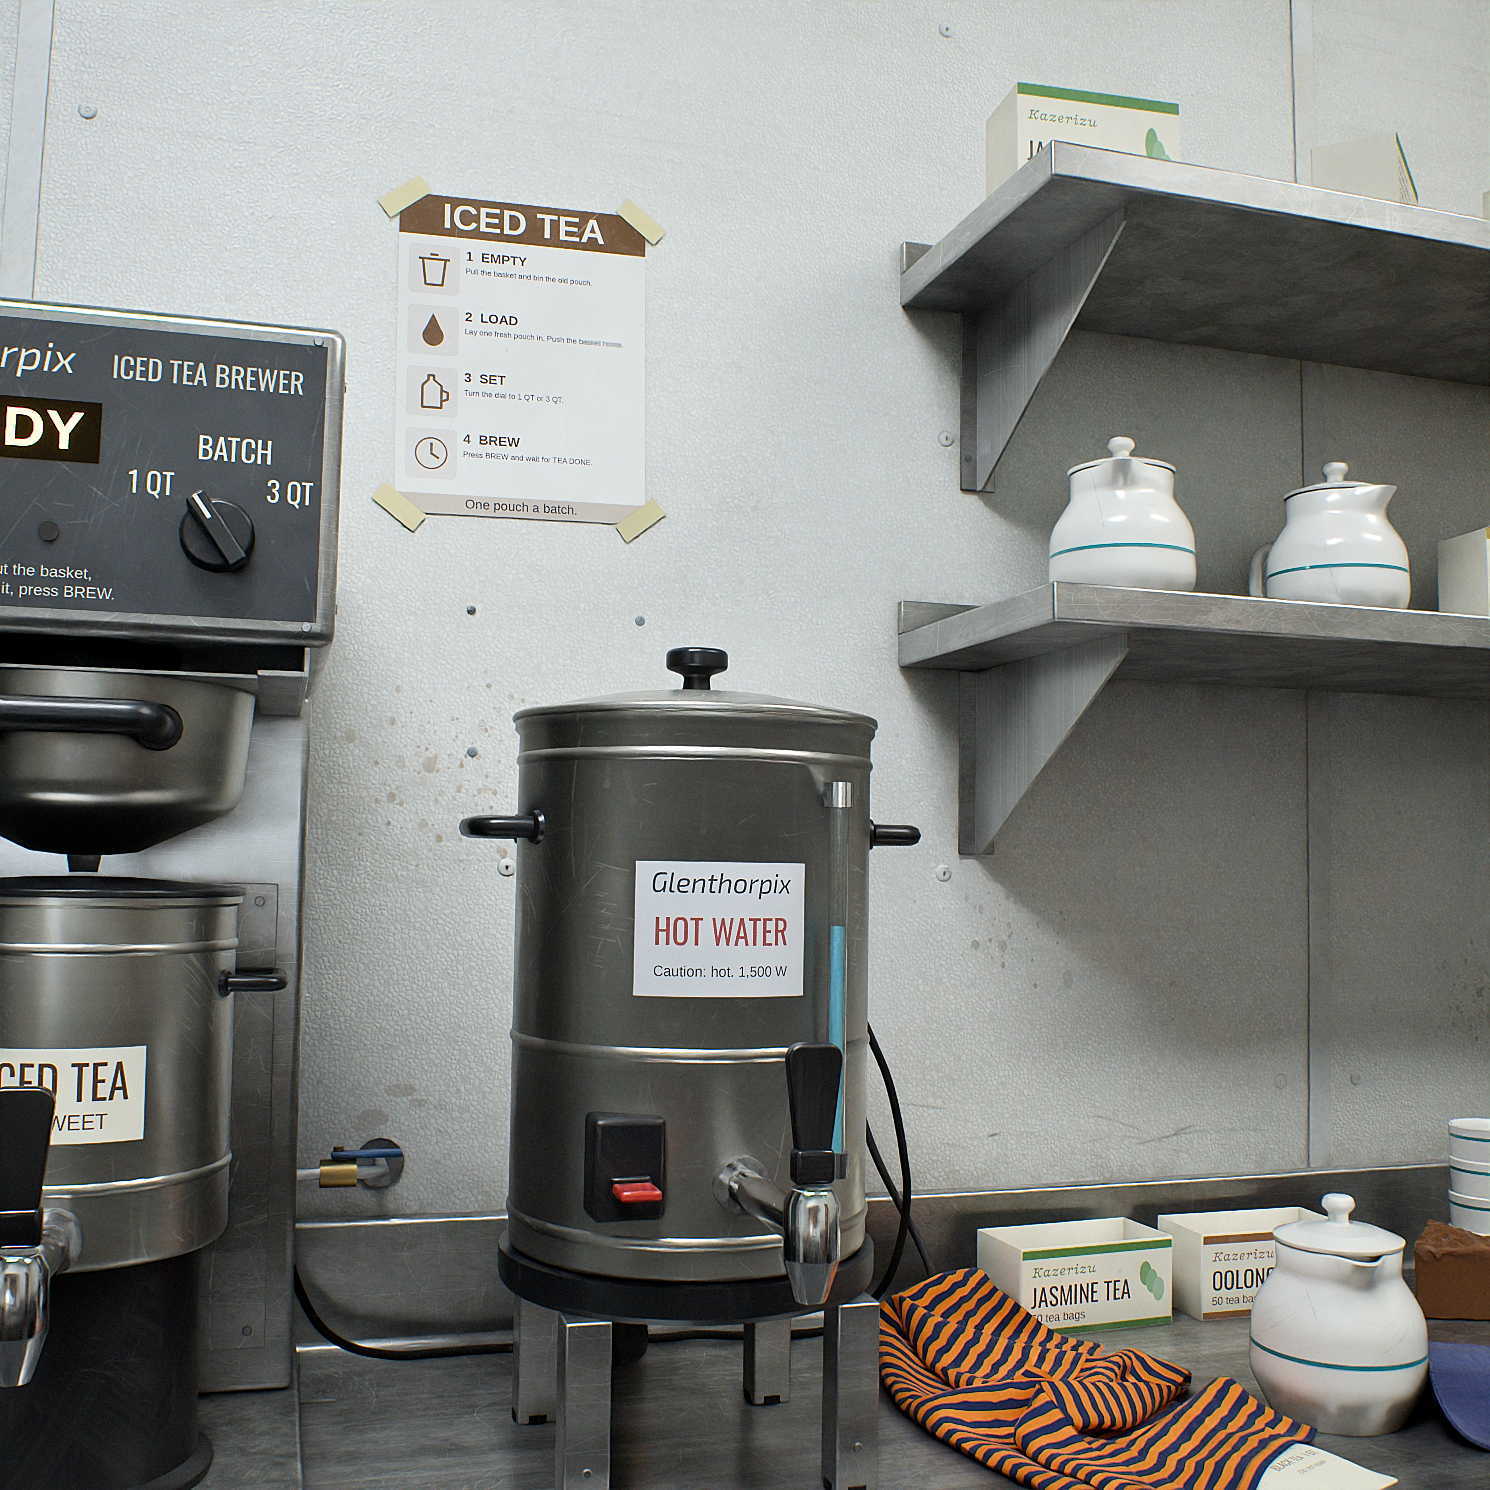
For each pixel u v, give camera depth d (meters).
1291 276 1.349
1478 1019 1.587
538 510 1.333
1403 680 1.454
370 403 1.299
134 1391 0.834
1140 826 1.485
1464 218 1.275
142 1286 0.841
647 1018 0.922
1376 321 1.454
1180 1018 1.484
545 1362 1.063
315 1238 1.209
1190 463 1.529
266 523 0.813
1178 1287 1.355
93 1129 0.814
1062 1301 1.277
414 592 1.300
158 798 0.848
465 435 1.319
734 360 1.396
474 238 1.333
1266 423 1.559
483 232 1.336
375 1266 1.221
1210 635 1.194
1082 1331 1.281
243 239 1.277
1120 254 1.310
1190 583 1.281
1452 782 1.596
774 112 1.424
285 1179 1.035
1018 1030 1.434
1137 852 1.482
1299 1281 1.077
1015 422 1.381
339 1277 1.213
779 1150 0.929
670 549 1.367
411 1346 1.220
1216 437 1.540
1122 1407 1.047
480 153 1.341
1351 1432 1.047
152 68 1.264
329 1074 1.254
